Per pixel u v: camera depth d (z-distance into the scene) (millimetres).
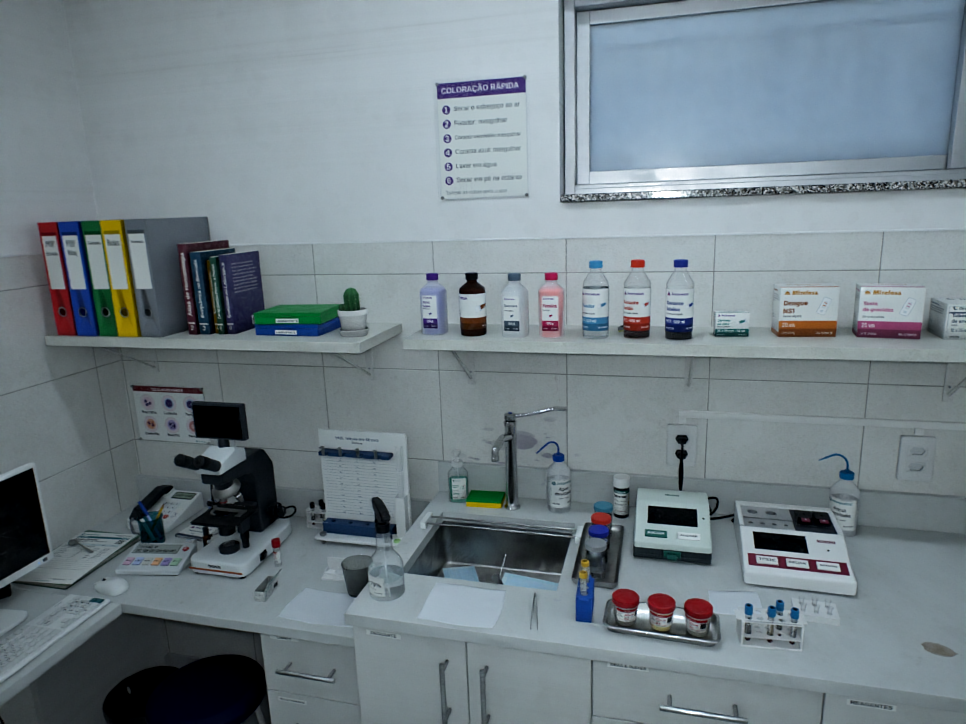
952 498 1757
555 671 1441
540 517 1947
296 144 2031
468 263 1974
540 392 2008
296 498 2308
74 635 1702
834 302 1627
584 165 1939
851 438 1806
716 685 1350
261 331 1940
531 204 1888
